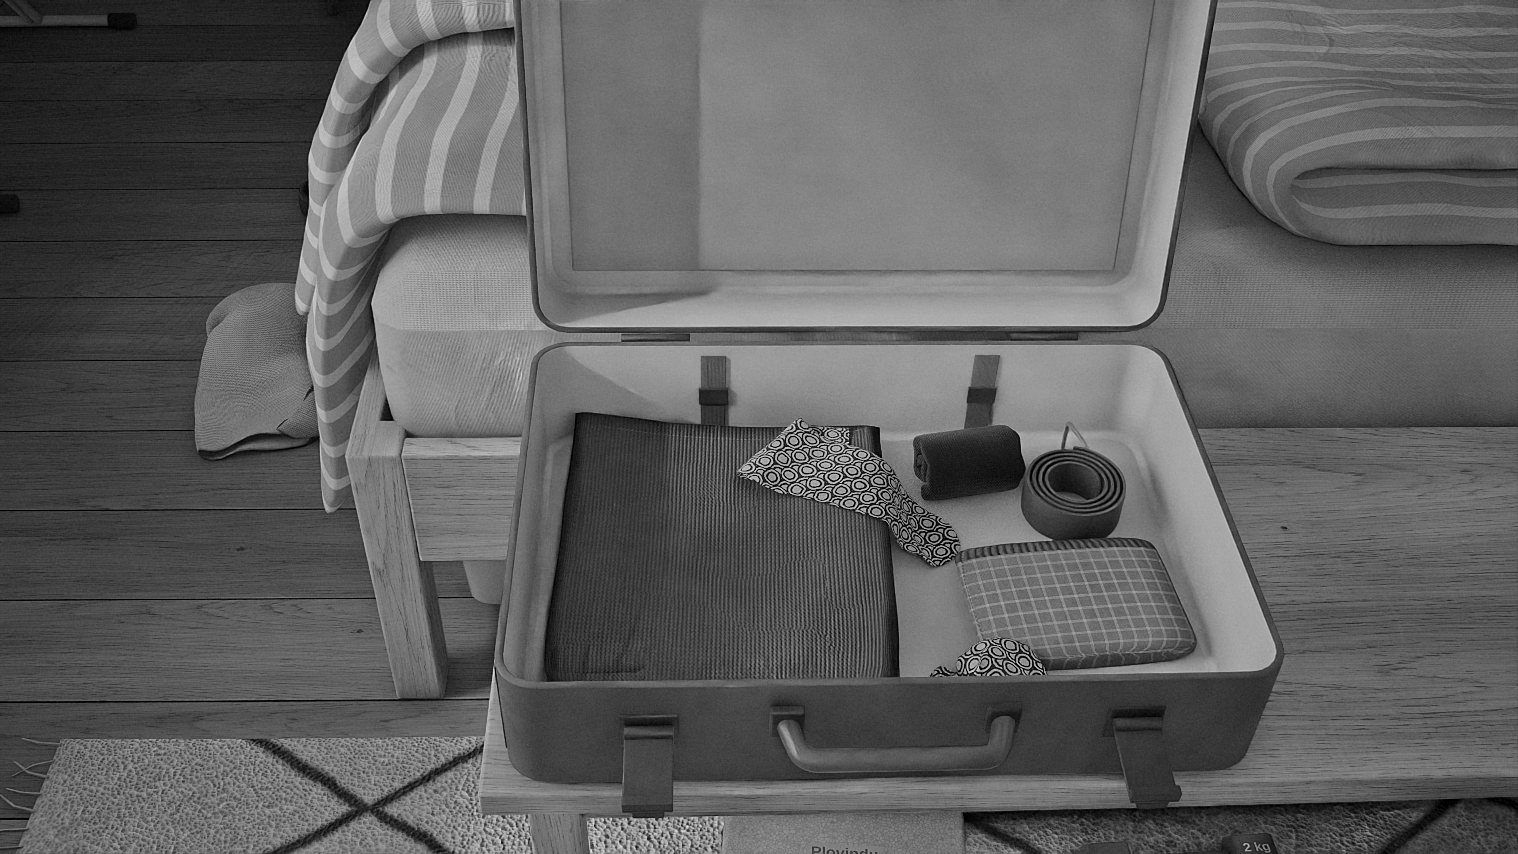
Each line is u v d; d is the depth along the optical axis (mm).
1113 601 1158
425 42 1592
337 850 1508
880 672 1079
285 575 1806
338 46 2884
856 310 1300
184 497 1905
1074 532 1228
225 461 1960
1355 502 1301
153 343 2151
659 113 1230
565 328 1262
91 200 2441
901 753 978
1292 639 1177
